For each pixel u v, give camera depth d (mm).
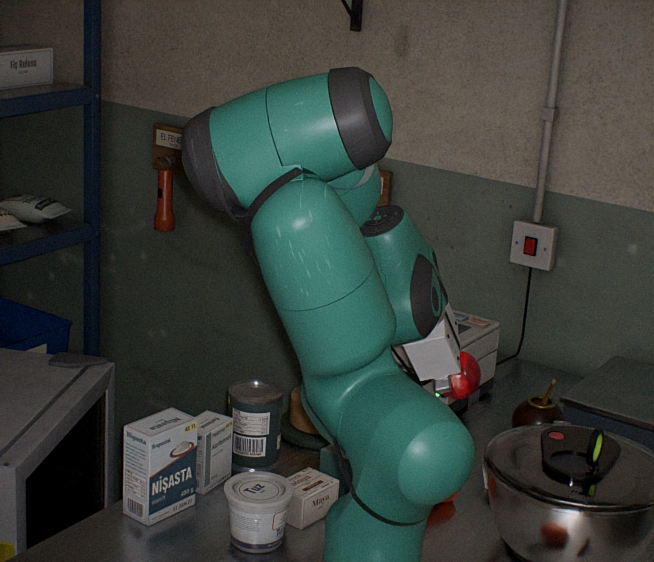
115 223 3049
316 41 2591
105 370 2405
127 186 2997
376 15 2494
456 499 1895
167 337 3036
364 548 1321
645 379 2231
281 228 1163
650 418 2066
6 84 2808
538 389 2331
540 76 2323
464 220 2486
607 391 2166
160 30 2826
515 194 2409
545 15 2290
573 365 2421
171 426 1756
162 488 1764
